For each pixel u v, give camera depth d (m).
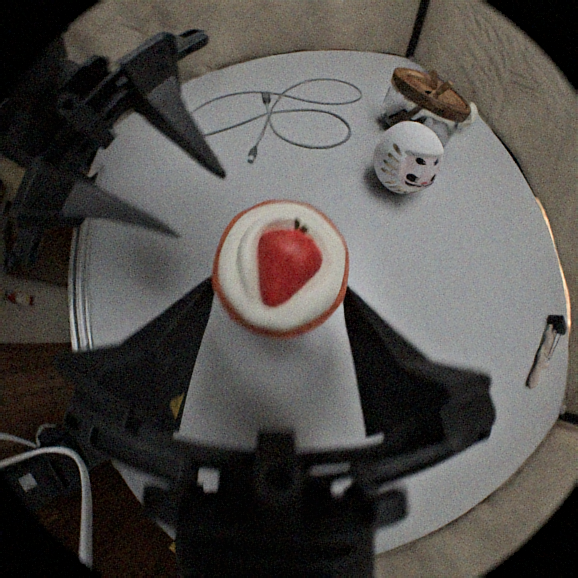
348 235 0.202
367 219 0.203
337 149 0.220
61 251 0.685
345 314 0.106
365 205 0.205
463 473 0.138
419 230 0.197
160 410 0.057
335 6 0.135
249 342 0.193
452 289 0.184
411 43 0.209
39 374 0.573
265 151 0.226
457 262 0.188
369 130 0.223
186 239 0.215
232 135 0.237
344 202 0.207
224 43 0.223
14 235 0.310
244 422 0.181
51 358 0.752
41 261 0.602
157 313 0.205
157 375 0.057
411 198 0.203
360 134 0.222
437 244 0.193
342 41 0.262
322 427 0.175
